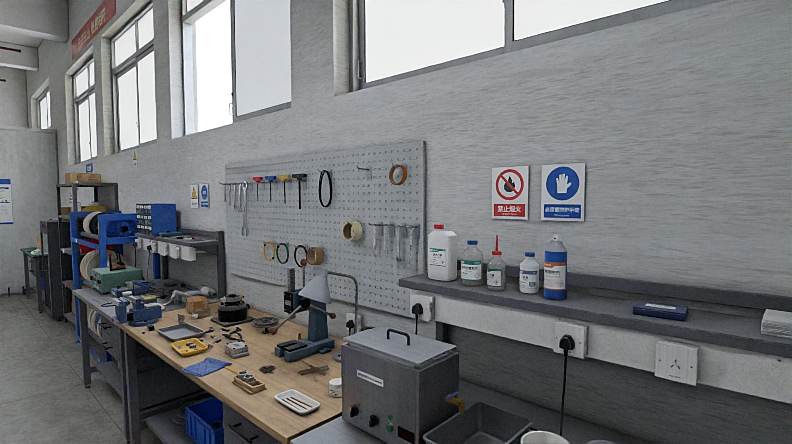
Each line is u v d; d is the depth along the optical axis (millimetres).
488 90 1651
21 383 3680
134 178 4623
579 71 1417
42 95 9122
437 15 1992
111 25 4965
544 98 1503
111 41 5358
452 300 1507
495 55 1790
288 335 2386
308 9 2389
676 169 1244
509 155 1606
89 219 4562
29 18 6161
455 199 1782
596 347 1180
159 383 3277
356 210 2166
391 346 1349
